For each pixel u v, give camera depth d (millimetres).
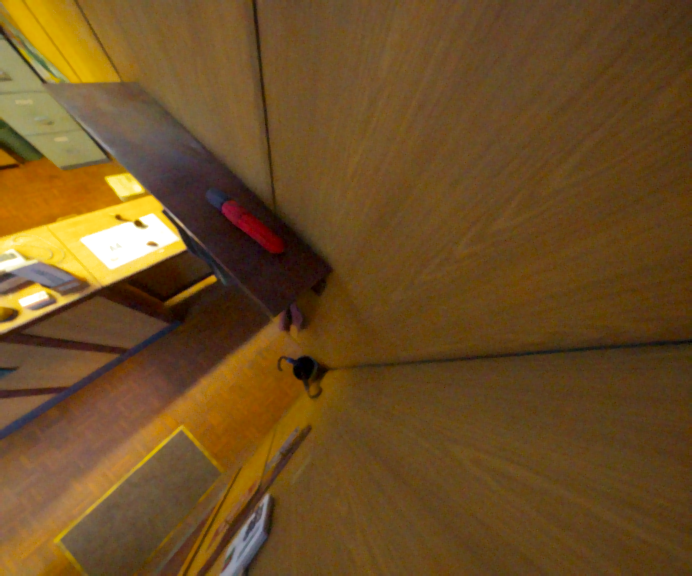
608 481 152
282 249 453
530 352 299
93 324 1196
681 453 137
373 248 364
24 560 1131
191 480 1467
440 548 202
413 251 308
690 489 125
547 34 126
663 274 158
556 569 141
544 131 151
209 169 517
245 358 1919
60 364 1220
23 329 934
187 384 1695
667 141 123
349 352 960
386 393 554
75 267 1043
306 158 329
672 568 113
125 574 1215
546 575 143
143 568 1248
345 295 573
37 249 1022
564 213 173
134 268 1131
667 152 125
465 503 214
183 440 1542
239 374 1848
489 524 187
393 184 259
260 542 473
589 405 194
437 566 194
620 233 159
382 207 293
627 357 198
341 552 290
